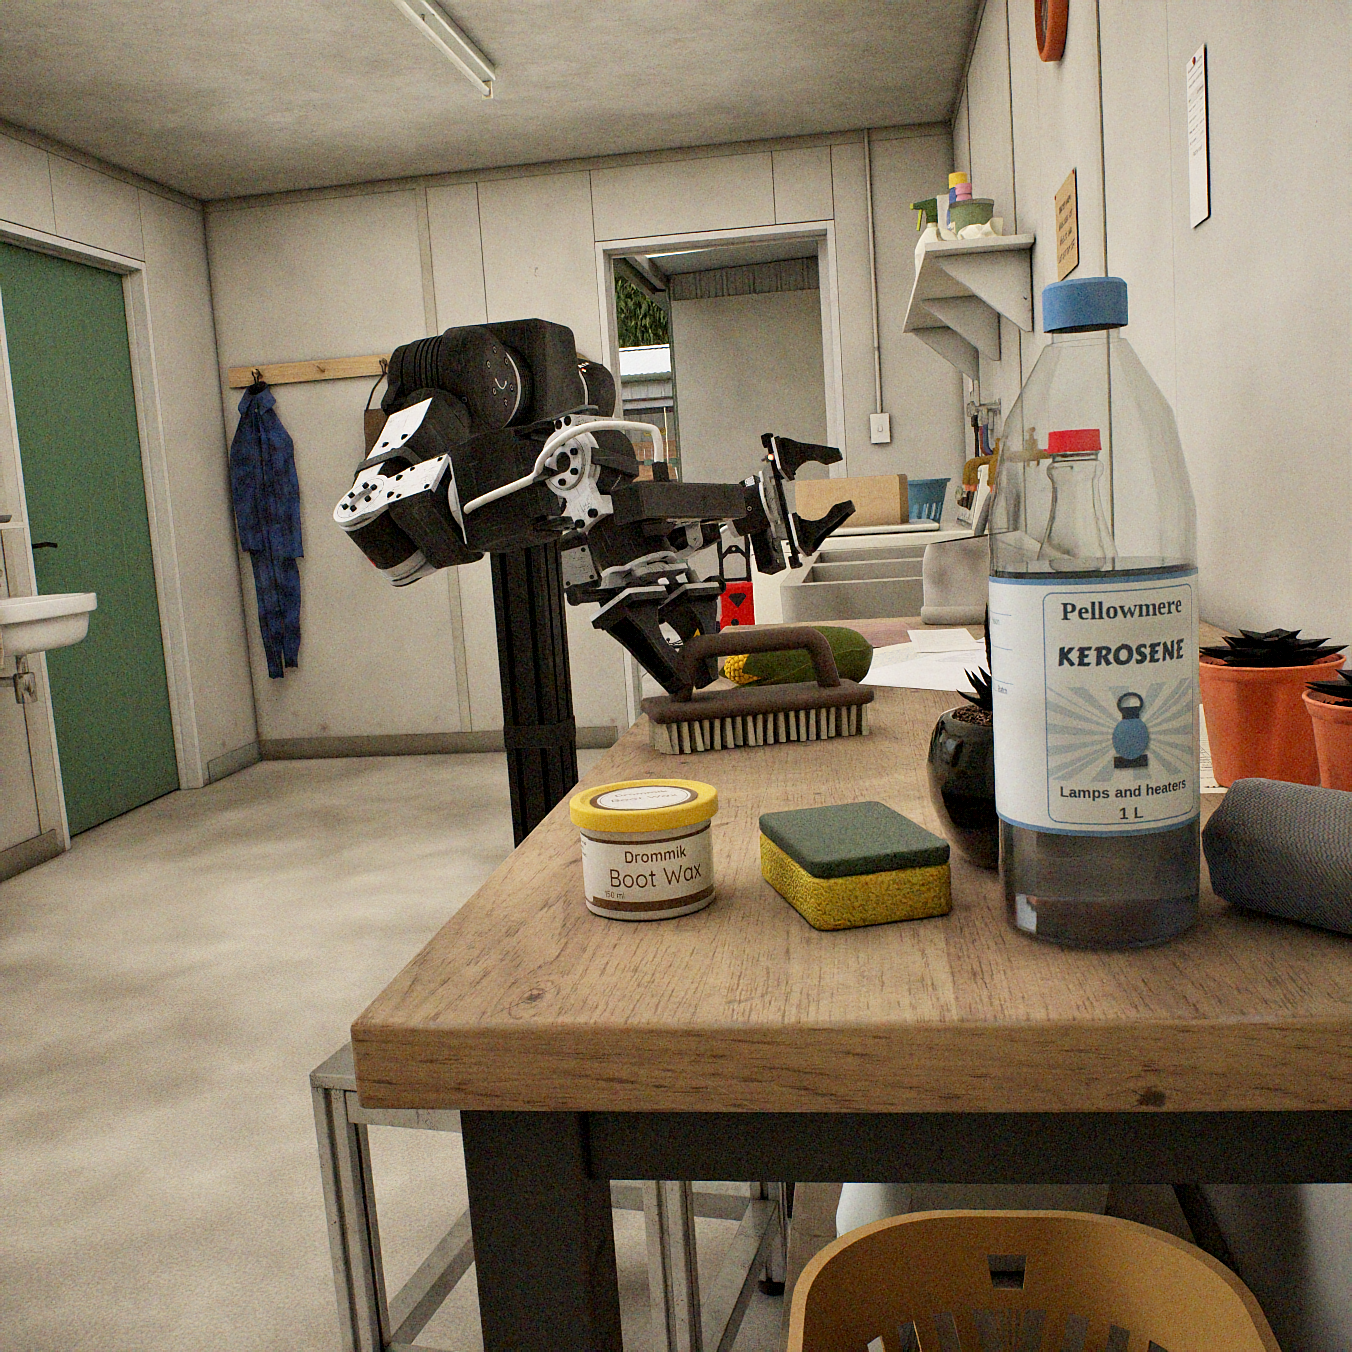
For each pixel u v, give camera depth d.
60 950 3.347
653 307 32.040
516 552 1.436
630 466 1.030
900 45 4.106
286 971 3.092
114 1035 2.759
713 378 9.396
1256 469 1.360
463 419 1.236
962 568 1.678
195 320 5.422
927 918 0.579
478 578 5.578
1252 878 0.539
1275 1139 0.498
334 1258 1.414
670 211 5.242
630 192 5.253
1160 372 1.775
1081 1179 0.511
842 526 3.795
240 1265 1.870
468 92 4.300
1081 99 2.255
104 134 4.448
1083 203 2.294
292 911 3.563
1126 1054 0.461
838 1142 0.523
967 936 0.553
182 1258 1.896
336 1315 1.738
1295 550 1.248
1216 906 0.568
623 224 5.276
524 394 1.348
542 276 5.352
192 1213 2.021
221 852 4.249
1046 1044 0.465
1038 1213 1.146
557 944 0.578
